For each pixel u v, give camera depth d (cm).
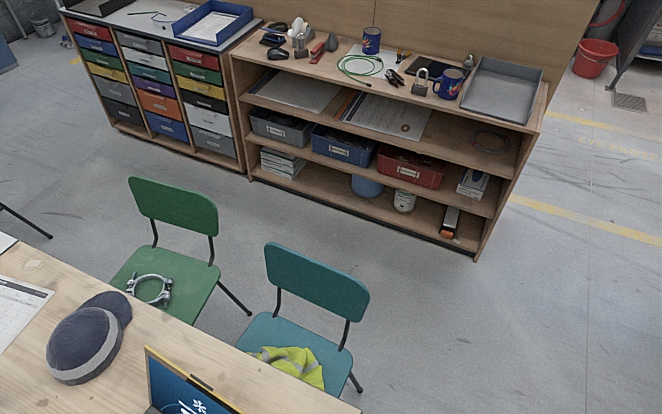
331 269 120.8
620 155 277.1
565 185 256.9
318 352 137.5
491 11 170.0
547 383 174.6
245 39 210.7
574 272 212.9
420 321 193.6
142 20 217.7
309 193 238.4
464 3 172.4
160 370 88.1
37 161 268.6
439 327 191.6
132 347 109.6
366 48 191.2
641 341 187.8
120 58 231.0
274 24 208.5
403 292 204.2
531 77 176.7
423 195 200.9
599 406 168.7
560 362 180.8
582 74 344.4
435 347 185.0
